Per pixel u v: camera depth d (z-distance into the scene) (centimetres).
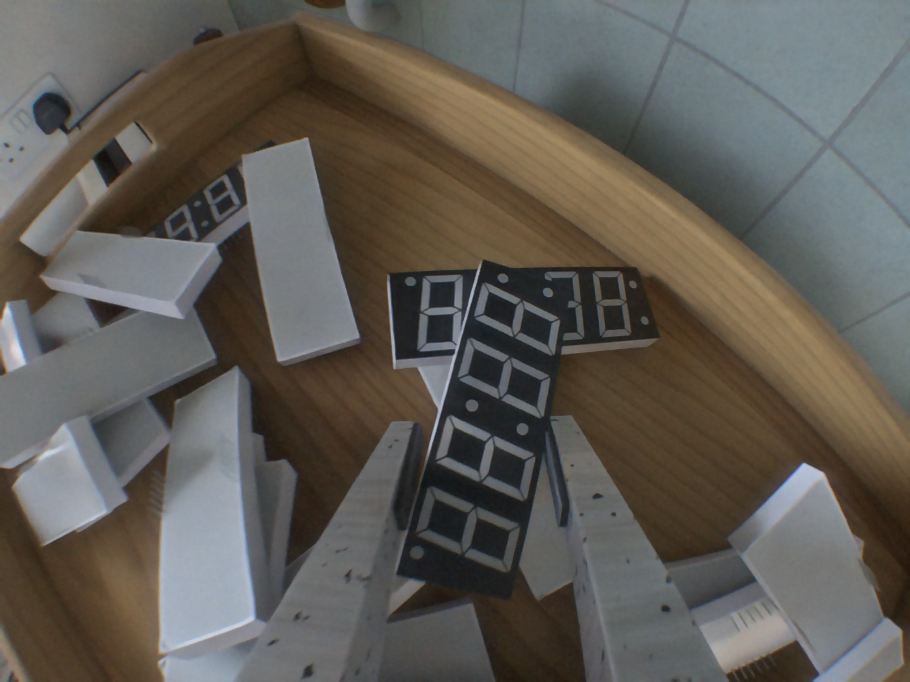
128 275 11.6
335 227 15.3
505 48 24.5
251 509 8.6
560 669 10.0
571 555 7.4
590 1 17.5
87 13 27.9
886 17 7.1
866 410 9.5
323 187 16.0
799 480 7.4
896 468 9.4
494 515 9.1
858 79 10.2
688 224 11.1
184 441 10.5
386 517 7.5
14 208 10.2
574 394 13.0
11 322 9.3
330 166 16.4
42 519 9.5
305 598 5.6
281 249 13.2
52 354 9.4
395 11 27.3
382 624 6.4
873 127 11.0
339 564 6.3
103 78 36.4
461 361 10.4
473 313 11.0
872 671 5.9
